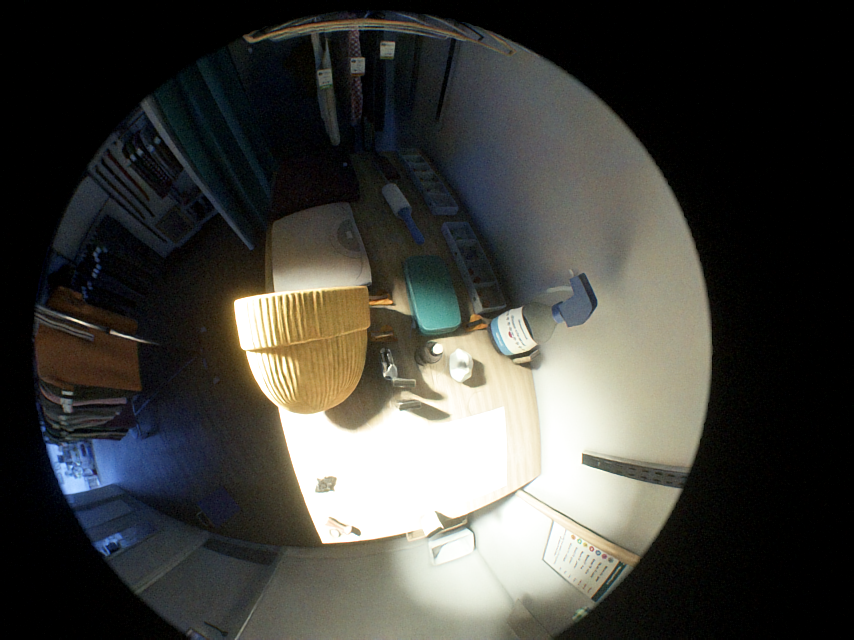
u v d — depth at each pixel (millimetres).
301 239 400
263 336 235
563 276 250
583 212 149
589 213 138
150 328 1303
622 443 130
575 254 205
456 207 437
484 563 587
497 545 517
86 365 235
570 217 181
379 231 454
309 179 430
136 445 1080
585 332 227
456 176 442
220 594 335
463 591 439
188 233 1407
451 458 368
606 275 154
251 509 1067
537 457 361
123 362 496
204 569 507
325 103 272
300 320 252
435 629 234
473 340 409
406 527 341
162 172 480
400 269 435
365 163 511
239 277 1362
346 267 388
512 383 394
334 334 286
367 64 175
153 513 844
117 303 948
